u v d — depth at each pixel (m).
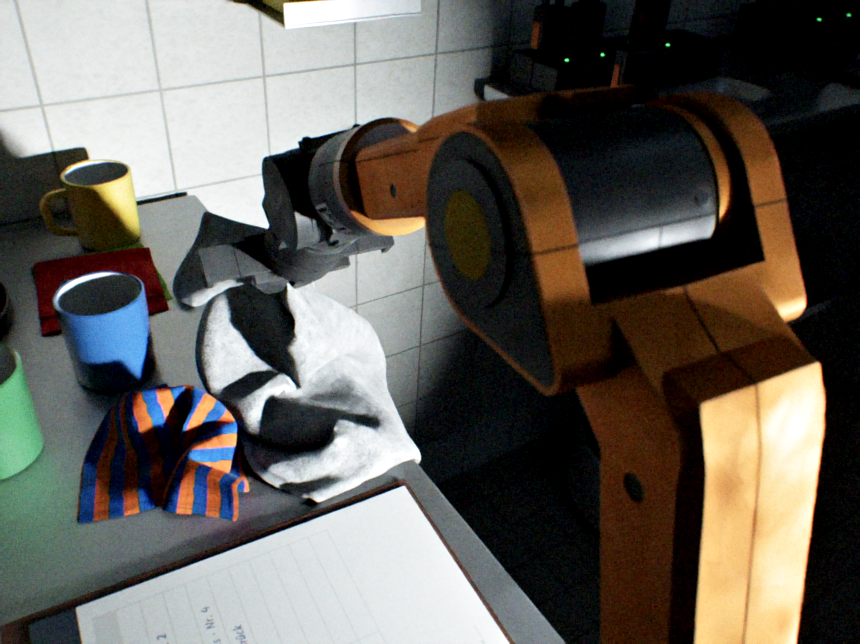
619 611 0.225
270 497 0.635
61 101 0.959
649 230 0.208
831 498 1.876
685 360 0.194
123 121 1.013
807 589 1.651
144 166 1.059
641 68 1.059
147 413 0.662
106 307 0.762
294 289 0.666
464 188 0.211
